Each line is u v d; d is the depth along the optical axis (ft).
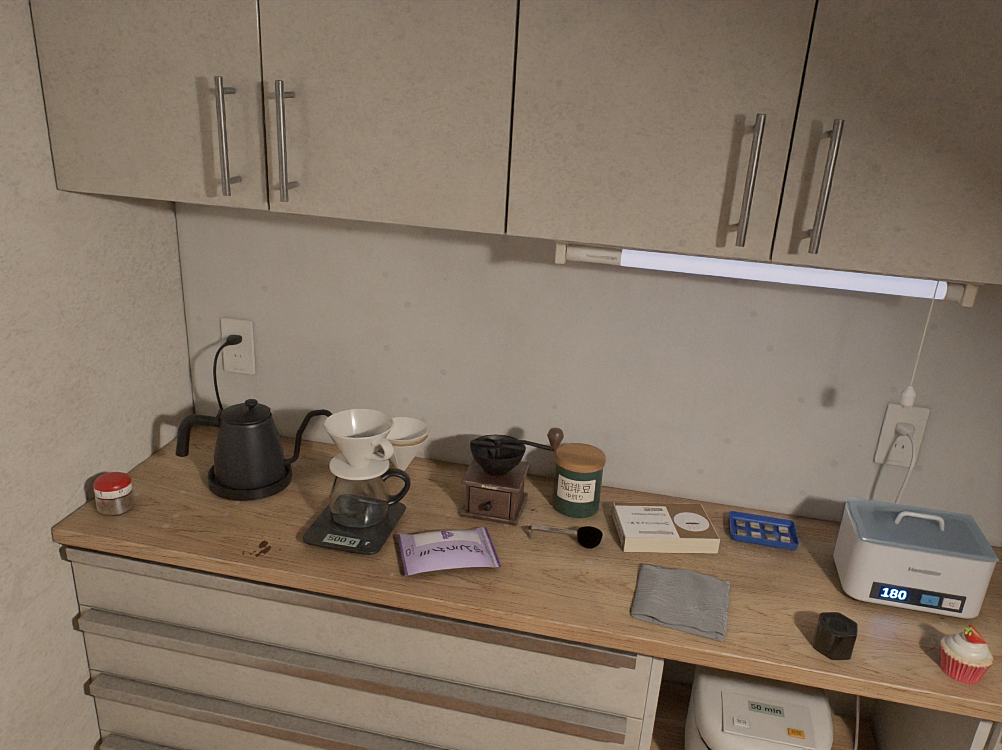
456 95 3.638
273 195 3.999
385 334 5.288
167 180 4.094
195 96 3.905
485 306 5.069
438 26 3.550
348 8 3.605
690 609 4.118
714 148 3.483
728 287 4.704
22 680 4.492
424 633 4.353
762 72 3.339
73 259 4.459
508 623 4.086
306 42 3.698
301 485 5.126
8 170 3.945
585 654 4.035
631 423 5.137
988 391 4.596
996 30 3.114
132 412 5.150
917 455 4.790
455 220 3.844
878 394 4.736
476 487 4.804
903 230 3.437
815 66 3.290
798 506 5.092
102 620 4.736
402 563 4.409
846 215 3.464
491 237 4.903
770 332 4.744
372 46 3.641
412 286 5.128
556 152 3.632
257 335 5.499
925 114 3.266
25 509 4.347
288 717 4.767
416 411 5.442
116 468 5.064
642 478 5.256
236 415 4.884
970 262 3.425
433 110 3.684
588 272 4.851
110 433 4.963
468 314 5.113
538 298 4.976
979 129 3.244
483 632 4.124
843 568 4.380
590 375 5.081
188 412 5.785
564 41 3.461
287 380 5.574
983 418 4.655
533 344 5.090
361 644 4.477
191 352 5.662
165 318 5.367
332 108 3.781
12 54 3.880
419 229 4.984
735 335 4.794
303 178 3.934
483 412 5.336
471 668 4.369
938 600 4.155
